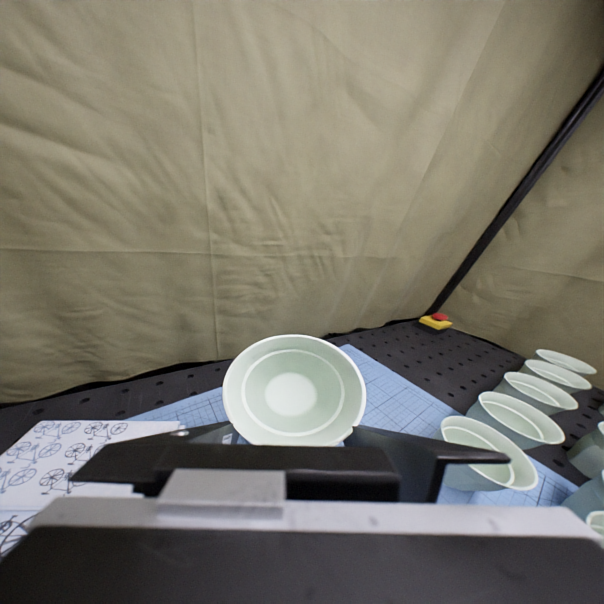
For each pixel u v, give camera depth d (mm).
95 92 182
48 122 179
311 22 204
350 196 348
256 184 271
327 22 210
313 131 265
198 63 195
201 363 987
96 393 340
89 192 216
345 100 266
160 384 383
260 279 363
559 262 518
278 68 215
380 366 481
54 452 245
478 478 219
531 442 264
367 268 495
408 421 347
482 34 285
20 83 163
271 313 427
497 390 385
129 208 241
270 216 303
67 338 299
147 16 170
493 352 600
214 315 376
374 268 497
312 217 348
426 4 238
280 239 333
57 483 218
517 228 560
